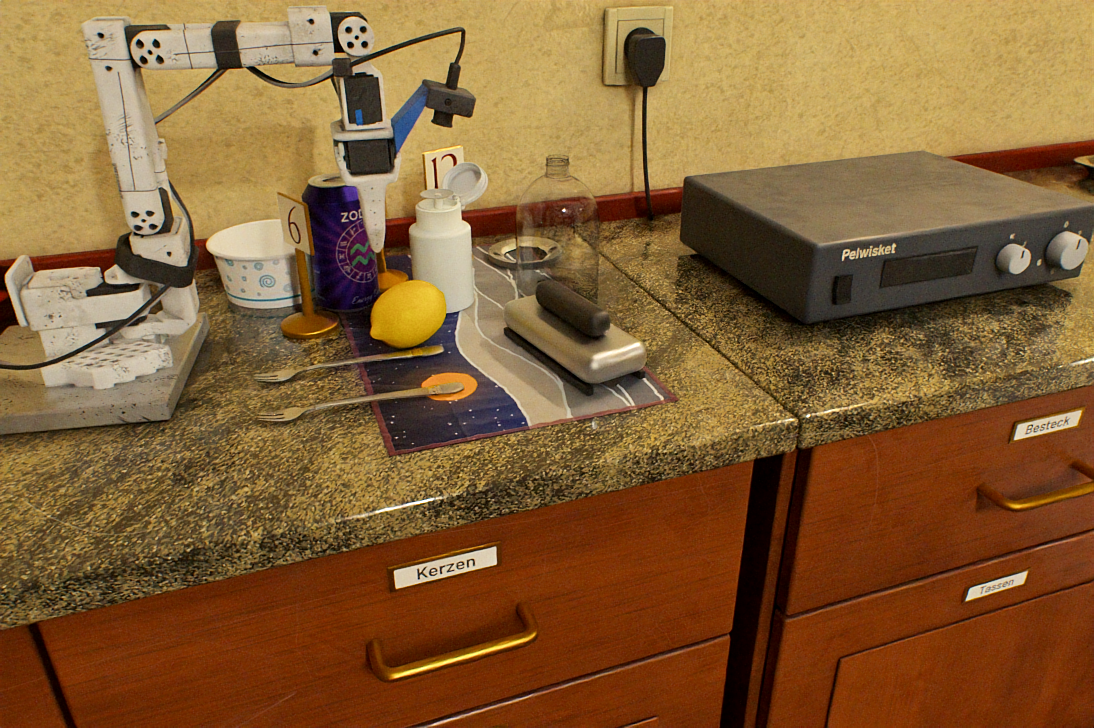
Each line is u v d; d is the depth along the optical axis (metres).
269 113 0.867
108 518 0.524
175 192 0.668
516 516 0.589
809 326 0.766
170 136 0.846
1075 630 0.919
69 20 0.777
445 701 0.645
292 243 0.737
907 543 0.757
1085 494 0.752
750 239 0.806
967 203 0.814
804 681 0.797
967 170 0.920
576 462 0.575
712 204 0.862
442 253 0.762
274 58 0.590
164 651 0.539
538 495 0.569
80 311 0.637
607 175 1.027
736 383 0.672
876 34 1.069
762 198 0.834
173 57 0.567
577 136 0.992
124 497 0.543
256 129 0.870
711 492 0.644
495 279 0.867
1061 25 1.161
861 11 1.048
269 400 0.651
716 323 0.772
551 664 0.668
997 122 1.197
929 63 1.115
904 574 0.776
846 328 0.761
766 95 1.054
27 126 0.802
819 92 1.078
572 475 0.572
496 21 0.904
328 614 0.570
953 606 0.826
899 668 0.835
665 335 0.750
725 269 0.859
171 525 0.517
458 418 0.625
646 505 0.627
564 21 0.928
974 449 0.730
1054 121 1.232
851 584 0.755
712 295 0.830
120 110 0.579
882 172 0.915
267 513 0.527
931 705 0.887
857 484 0.698
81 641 0.515
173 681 0.551
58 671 0.519
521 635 0.596
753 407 0.639
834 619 0.770
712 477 0.638
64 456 0.585
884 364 0.700
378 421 0.622
